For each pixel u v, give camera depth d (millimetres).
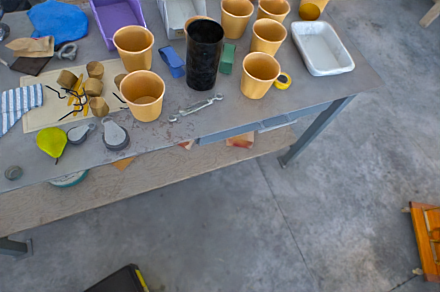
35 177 649
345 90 921
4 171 645
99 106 721
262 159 1698
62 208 1203
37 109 735
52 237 1335
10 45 774
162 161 1373
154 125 759
